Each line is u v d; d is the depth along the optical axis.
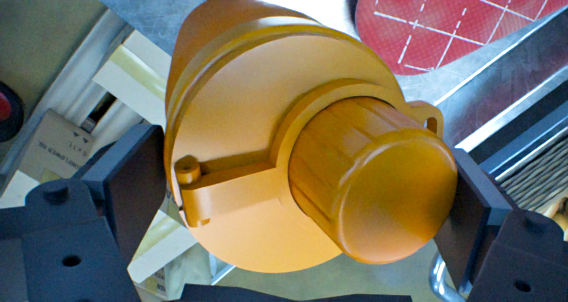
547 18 0.479
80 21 1.111
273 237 0.121
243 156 0.106
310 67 0.103
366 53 0.107
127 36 0.887
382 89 0.107
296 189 0.105
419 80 0.511
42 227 0.060
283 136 0.102
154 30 0.399
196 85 0.101
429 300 2.621
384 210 0.094
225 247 0.116
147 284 1.504
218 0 0.218
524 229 0.077
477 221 0.088
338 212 0.090
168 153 0.108
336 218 0.090
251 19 0.132
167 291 1.412
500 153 0.601
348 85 0.102
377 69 0.110
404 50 0.430
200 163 0.102
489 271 0.055
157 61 0.929
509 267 0.057
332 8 0.427
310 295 2.305
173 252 1.167
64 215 0.064
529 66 0.472
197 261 1.387
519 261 0.058
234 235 0.115
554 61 0.451
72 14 1.089
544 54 0.465
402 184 0.093
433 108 0.116
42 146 1.033
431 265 0.614
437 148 0.093
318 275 2.198
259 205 0.114
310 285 2.243
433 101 0.537
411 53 0.433
